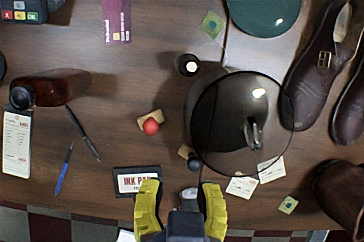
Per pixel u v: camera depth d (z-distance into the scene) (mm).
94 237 1663
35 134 538
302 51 532
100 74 518
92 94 526
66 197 578
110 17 491
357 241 452
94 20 491
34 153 548
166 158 570
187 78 531
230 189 599
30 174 559
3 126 528
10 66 499
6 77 504
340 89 559
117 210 594
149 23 500
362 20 455
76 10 483
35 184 566
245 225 628
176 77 529
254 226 631
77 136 545
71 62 508
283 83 547
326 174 557
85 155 557
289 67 539
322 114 571
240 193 603
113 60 513
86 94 525
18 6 382
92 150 545
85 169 564
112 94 529
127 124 546
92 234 1656
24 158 537
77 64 509
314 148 590
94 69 514
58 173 563
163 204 597
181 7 497
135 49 511
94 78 519
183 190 582
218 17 500
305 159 595
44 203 579
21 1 380
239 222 625
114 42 503
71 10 483
